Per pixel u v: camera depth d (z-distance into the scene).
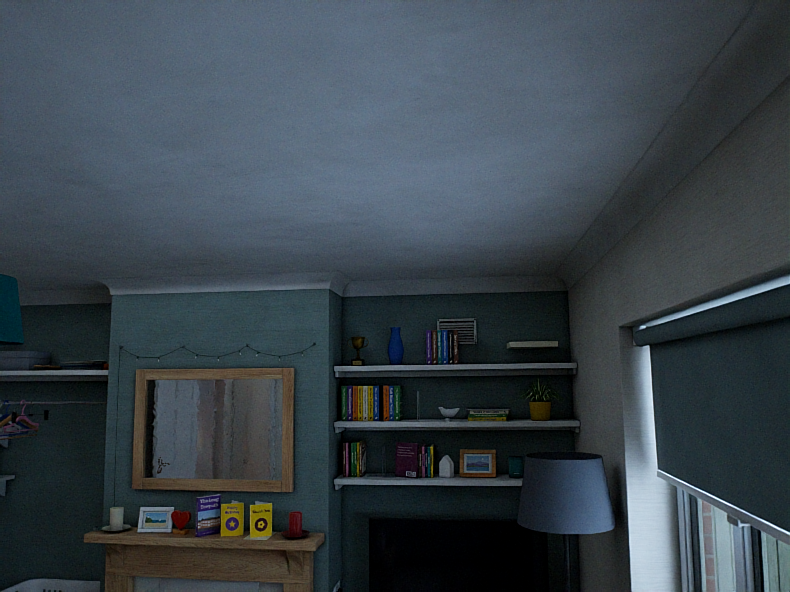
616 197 2.051
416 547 3.363
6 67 1.168
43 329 4.040
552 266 3.339
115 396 3.546
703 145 1.441
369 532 3.406
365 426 3.454
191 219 2.301
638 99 1.343
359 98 1.331
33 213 2.186
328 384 3.401
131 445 3.495
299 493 3.342
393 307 3.766
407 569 3.354
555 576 3.450
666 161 1.654
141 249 2.805
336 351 3.616
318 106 1.367
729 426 1.612
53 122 1.424
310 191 1.981
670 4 0.996
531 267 3.363
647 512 2.296
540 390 3.405
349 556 3.605
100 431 3.897
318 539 3.164
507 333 3.661
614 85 1.278
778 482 1.349
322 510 3.314
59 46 1.100
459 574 3.317
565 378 3.585
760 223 1.184
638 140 1.577
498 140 1.573
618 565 2.469
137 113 1.387
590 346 2.978
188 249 2.818
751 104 1.190
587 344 3.056
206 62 1.170
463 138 1.558
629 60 1.176
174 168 1.750
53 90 1.267
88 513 3.837
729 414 1.610
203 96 1.310
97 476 3.861
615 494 2.505
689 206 1.574
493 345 3.662
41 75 1.203
